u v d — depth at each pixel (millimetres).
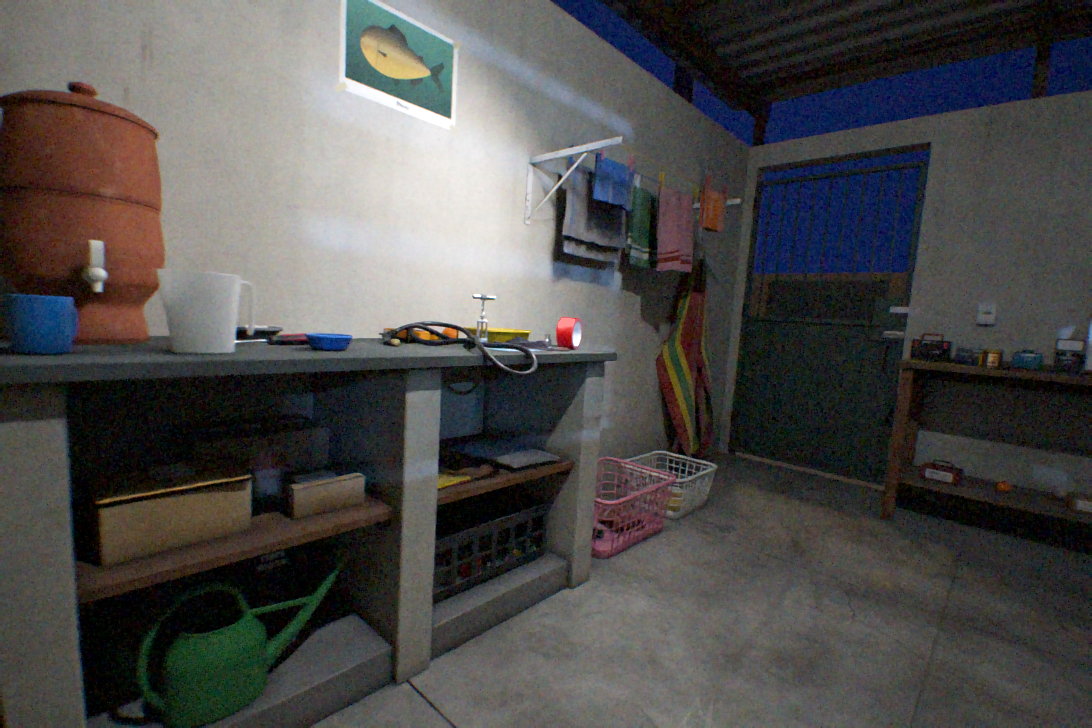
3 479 723
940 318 2908
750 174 3608
